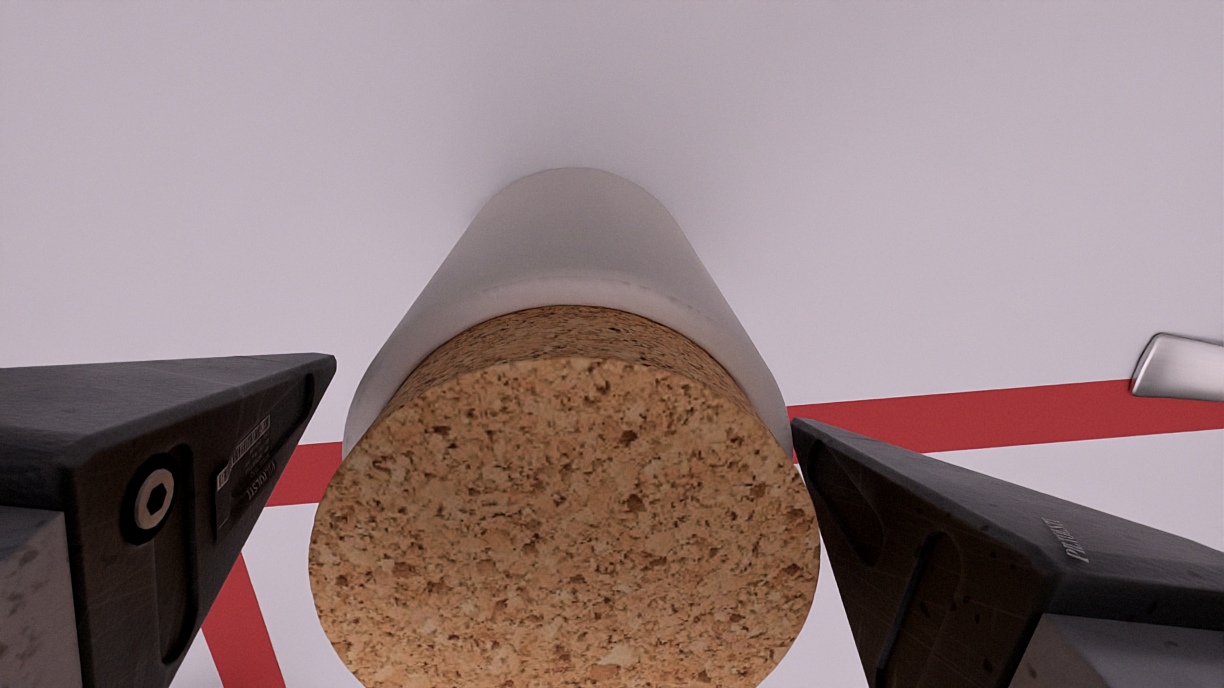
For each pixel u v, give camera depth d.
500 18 0.172
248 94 0.176
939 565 0.071
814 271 0.204
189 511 0.066
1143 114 0.190
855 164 0.192
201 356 0.204
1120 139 0.193
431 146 0.184
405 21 0.171
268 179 0.185
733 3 0.174
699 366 0.086
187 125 0.178
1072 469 0.238
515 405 0.076
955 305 0.211
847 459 0.093
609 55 0.177
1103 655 0.052
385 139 0.182
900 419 0.226
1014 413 0.227
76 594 0.050
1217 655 0.055
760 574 0.089
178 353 0.204
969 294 0.209
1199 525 0.251
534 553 0.085
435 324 0.095
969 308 0.211
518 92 0.179
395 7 0.170
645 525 0.084
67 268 0.192
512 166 0.187
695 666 0.094
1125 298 0.213
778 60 0.180
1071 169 0.195
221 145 0.181
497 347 0.081
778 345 0.213
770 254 0.201
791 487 0.083
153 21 0.168
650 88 0.181
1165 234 0.205
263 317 0.201
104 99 0.175
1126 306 0.214
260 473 0.082
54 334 0.199
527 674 0.093
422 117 0.181
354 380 0.210
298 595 0.243
